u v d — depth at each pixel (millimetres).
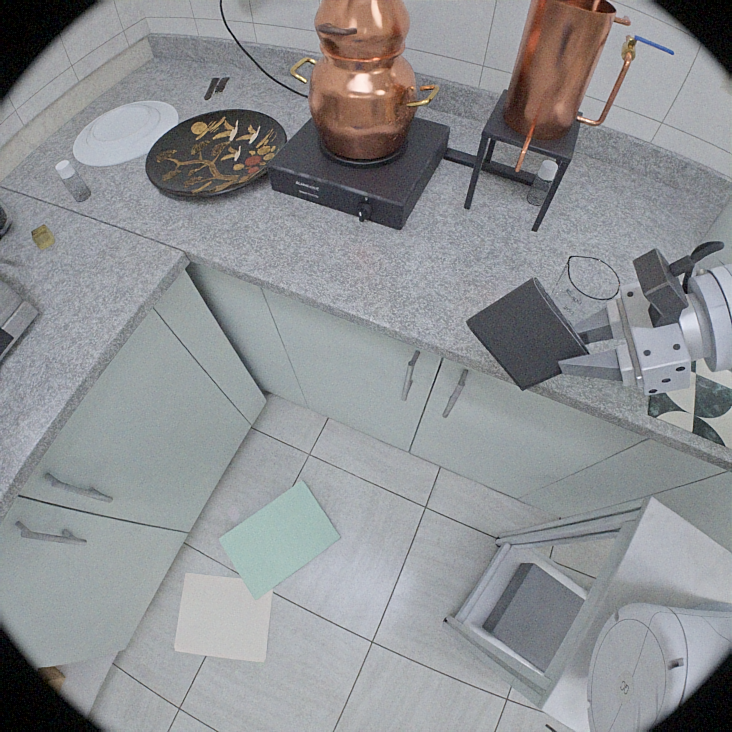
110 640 943
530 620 975
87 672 980
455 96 867
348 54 552
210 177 771
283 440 1443
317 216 744
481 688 1098
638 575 523
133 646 1122
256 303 839
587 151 843
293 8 840
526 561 1133
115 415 725
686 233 751
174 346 823
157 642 1133
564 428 737
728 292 303
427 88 640
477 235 728
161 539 1046
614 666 331
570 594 1003
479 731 1041
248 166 784
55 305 648
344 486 1373
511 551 1146
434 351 638
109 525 811
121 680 1071
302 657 1134
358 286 671
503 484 1184
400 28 533
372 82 587
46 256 700
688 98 667
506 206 765
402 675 1116
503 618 979
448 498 1359
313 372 1051
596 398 583
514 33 721
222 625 1164
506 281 680
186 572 1234
